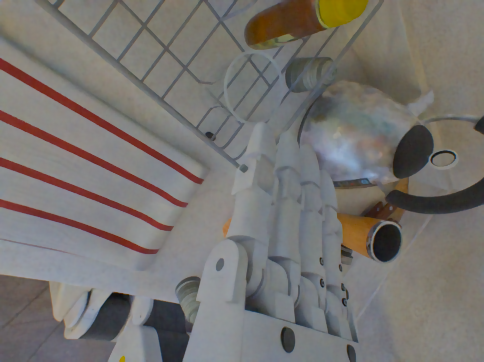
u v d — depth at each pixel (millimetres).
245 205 77
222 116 364
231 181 416
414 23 357
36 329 1172
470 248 611
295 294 77
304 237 101
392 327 643
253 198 78
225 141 382
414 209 315
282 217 90
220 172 398
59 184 286
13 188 267
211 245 446
